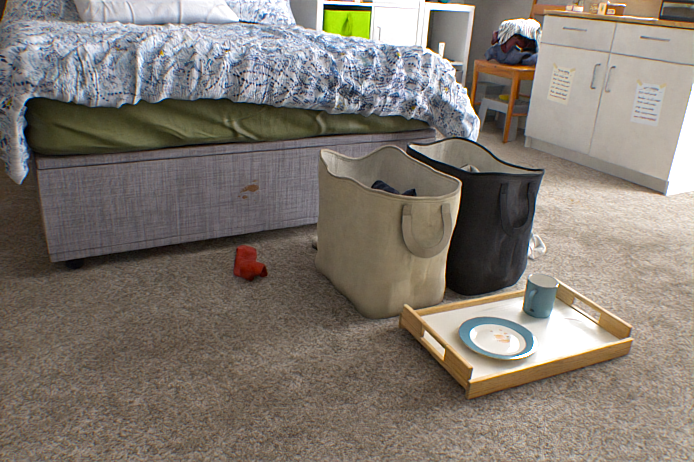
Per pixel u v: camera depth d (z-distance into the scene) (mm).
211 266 1762
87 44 1486
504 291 1724
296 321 1501
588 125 3037
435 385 1287
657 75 2663
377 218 1422
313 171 1919
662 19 2601
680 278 1879
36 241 1848
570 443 1136
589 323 1522
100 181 1594
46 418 1111
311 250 1913
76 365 1272
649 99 2715
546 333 1464
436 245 1464
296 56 1719
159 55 1547
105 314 1474
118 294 1571
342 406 1204
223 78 1612
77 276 1650
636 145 2811
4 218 2005
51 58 1430
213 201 1783
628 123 2831
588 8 3393
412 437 1130
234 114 1707
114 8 2450
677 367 1401
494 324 1469
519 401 1251
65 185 1552
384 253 1450
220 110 1682
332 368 1323
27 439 1056
